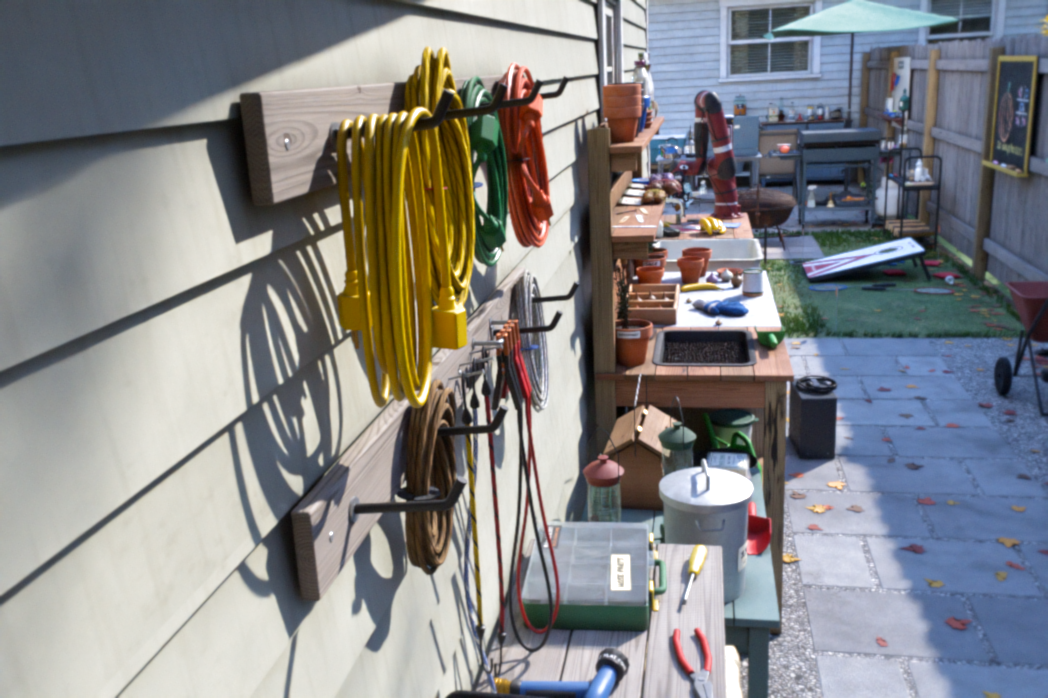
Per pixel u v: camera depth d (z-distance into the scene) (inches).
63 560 23.33
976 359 232.32
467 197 49.02
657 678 62.19
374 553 44.65
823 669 118.31
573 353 110.58
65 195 23.24
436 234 43.87
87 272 23.71
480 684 62.50
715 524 86.39
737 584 89.17
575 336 113.24
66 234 23.12
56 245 22.73
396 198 34.03
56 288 22.57
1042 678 114.89
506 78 63.25
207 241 29.30
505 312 67.78
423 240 38.37
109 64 24.65
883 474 171.77
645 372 119.83
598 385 121.04
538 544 62.05
